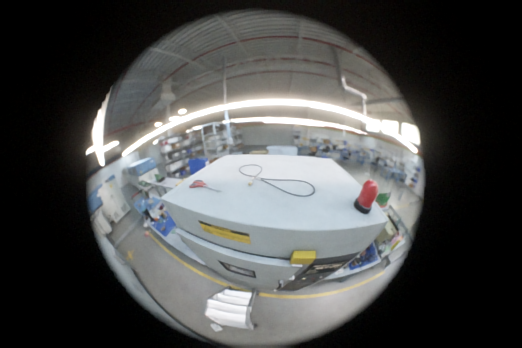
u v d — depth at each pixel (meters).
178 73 2.438
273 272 0.363
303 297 0.781
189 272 1.163
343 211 0.258
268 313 0.633
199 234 0.403
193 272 1.184
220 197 0.383
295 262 0.276
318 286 0.876
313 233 0.233
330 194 0.348
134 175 3.597
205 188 0.447
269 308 0.712
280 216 0.285
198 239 0.415
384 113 3.305
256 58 2.210
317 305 0.574
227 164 0.733
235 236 0.317
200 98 6.952
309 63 2.531
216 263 0.508
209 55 1.986
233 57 2.469
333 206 0.288
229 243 0.358
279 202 0.341
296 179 0.477
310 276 0.421
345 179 0.440
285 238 0.264
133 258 0.837
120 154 5.082
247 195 0.388
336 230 0.212
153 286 0.582
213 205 0.342
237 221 0.278
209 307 0.403
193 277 1.095
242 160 0.796
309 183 0.428
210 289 0.962
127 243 1.071
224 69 2.239
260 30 0.941
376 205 0.229
